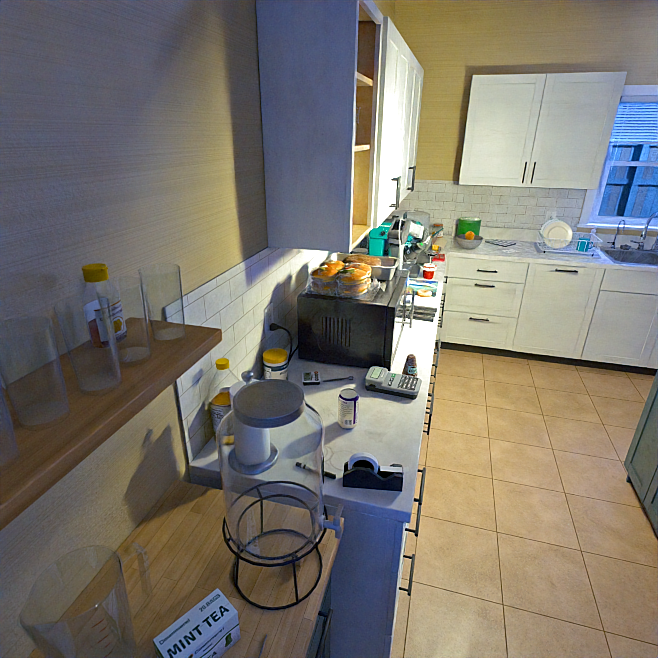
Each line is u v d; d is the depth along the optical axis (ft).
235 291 4.606
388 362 5.625
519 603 6.032
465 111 12.005
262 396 2.597
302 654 2.664
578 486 8.034
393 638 5.595
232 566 3.177
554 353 11.914
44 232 2.399
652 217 11.161
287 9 4.283
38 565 2.632
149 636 2.739
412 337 6.735
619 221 12.235
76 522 2.880
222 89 3.952
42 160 2.339
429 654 5.432
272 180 4.990
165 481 3.819
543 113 10.648
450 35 11.429
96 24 2.570
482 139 11.227
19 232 2.262
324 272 5.603
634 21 10.389
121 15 2.741
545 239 11.563
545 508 7.554
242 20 4.148
